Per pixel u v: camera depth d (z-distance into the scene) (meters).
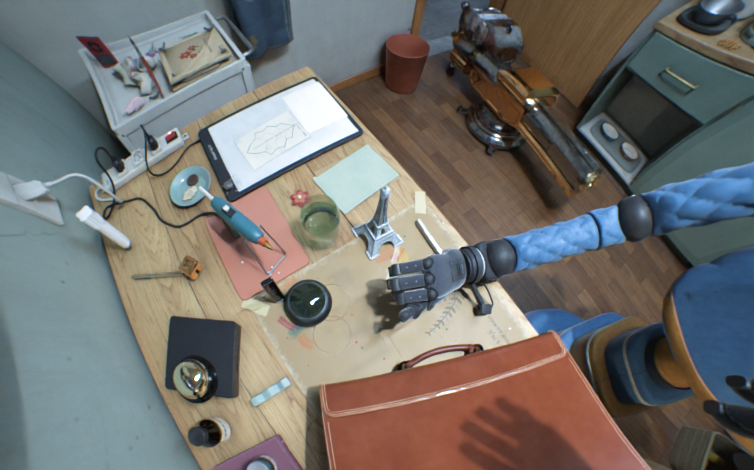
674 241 1.558
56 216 0.509
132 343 0.555
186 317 0.552
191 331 0.544
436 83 1.935
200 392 0.477
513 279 1.485
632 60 1.297
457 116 1.838
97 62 0.805
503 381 0.482
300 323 0.585
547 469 0.356
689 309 0.505
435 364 0.519
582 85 1.857
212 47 0.783
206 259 0.635
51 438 0.318
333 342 0.599
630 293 1.508
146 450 0.410
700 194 0.439
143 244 0.632
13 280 0.381
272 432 0.524
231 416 0.525
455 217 1.581
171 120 0.798
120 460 0.365
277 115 0.778
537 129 1.429
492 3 2.071
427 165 1.682
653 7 1.338
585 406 0.423
